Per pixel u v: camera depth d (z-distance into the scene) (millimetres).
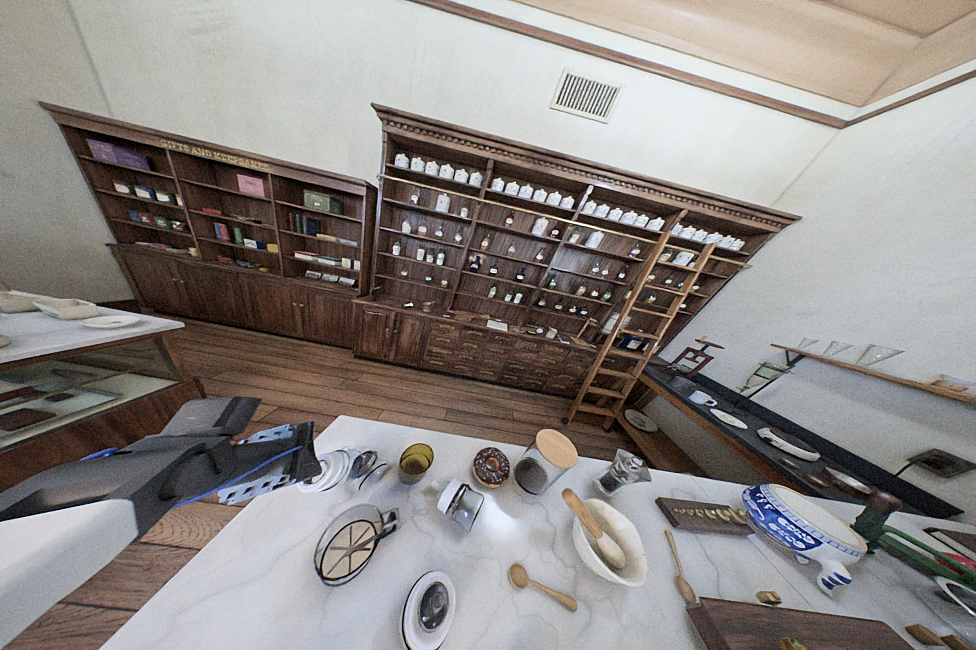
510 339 1807
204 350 1675
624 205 1612
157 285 1842
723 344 1585
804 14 1077
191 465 163
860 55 1171
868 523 494
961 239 896
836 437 1010
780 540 481
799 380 1178
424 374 2021
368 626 274
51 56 1280
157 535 728
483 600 317
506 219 1704
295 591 288
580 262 1841
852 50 1160
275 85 1407
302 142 1549
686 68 1286
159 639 238
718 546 464
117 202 1646
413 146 1432
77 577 113
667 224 1556
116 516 123
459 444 572
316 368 1761
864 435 946
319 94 1419
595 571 374
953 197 945
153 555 687
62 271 1552
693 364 1737
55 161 1396
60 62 1308
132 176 1668
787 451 946
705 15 1142
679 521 477
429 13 1229
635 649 304
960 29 1010
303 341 2116
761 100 1321
